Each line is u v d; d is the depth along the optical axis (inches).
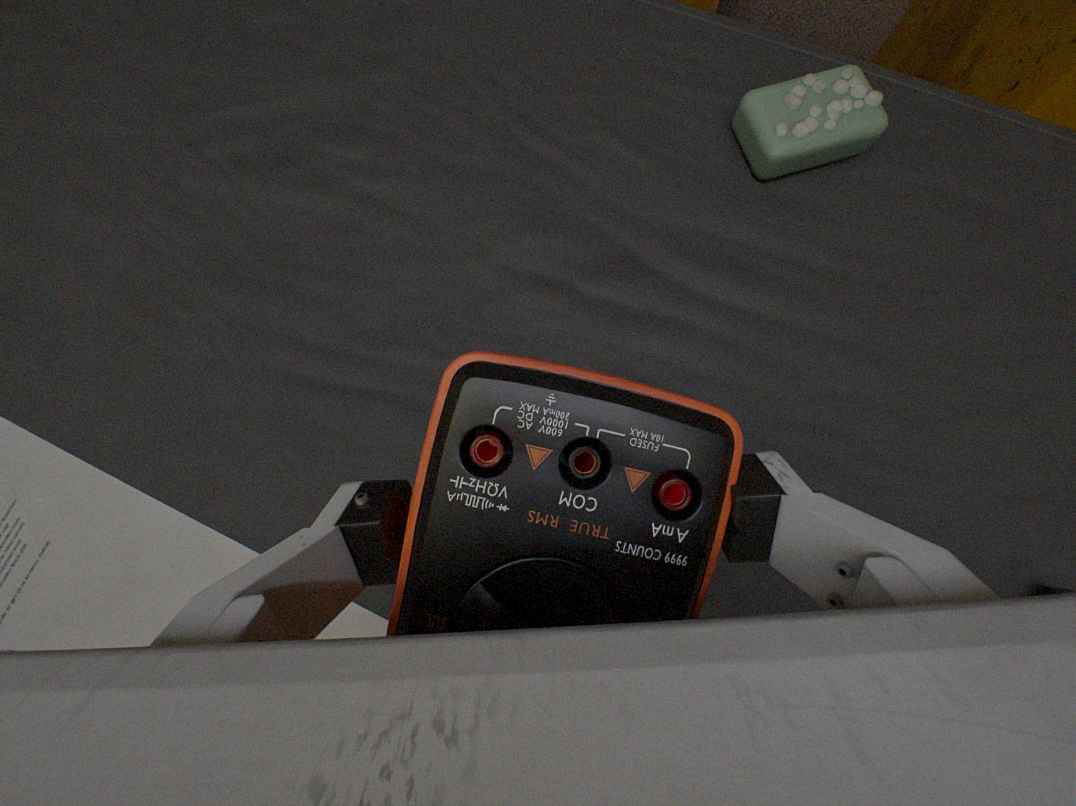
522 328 10.63
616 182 11.43
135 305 11.03
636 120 11.82
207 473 10.07
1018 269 10.64
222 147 11.99
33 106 12.50
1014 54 14.30
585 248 11.04
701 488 3.22
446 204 11.41
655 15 12.59
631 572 3.22
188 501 9.94
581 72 12.21
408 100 12.16
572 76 12.19
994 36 15.76
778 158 10.37
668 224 11.13
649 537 3.21
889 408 10.00
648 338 10.50
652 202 11.28
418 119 12.01
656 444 3.18
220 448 10.19
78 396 10.55
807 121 10.17
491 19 12.70
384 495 3.60
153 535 9.79
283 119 12.13
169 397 10.48
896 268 10.73
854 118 10.29
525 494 3.17
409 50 12.53
